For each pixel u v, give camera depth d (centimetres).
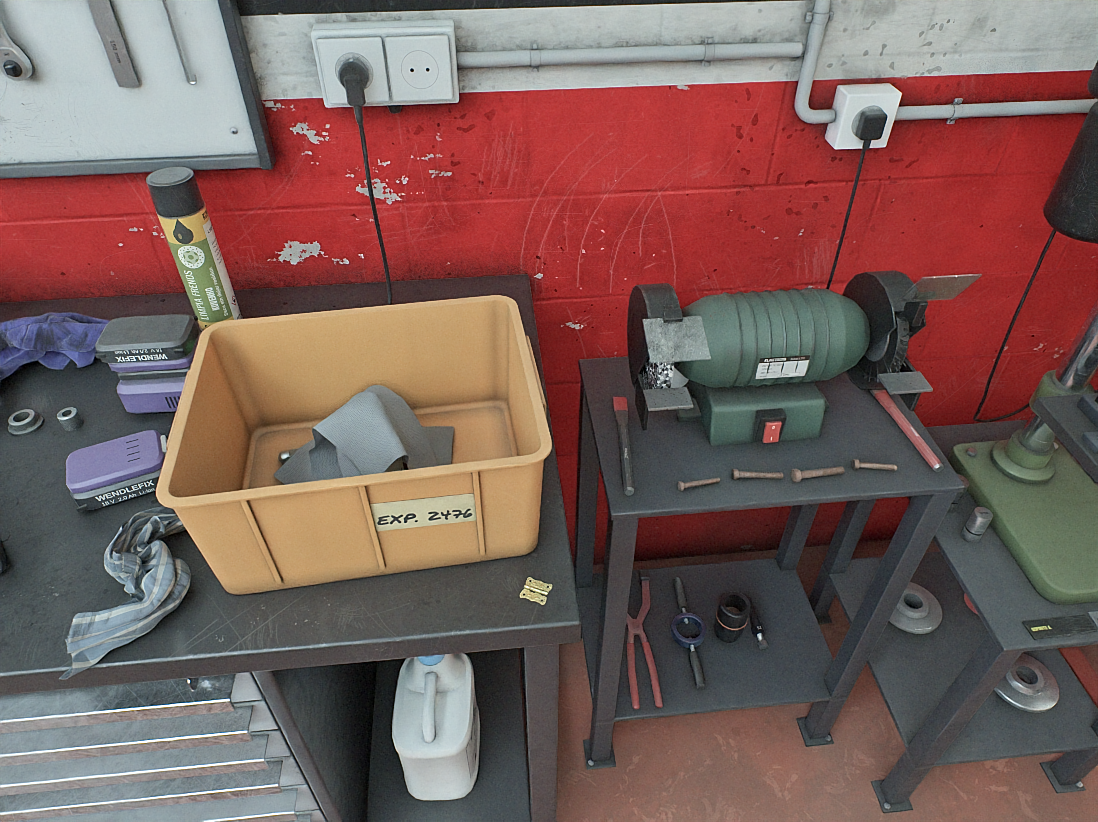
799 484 105.6
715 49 107.9
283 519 74.8
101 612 75.8
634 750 155.8
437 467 73.6
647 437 112.7
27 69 98.9
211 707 83.8
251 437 99.9
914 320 99.4
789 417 110.4
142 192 115.7
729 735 158.1
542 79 110.6
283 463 96.1
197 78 103.7
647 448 110.9
